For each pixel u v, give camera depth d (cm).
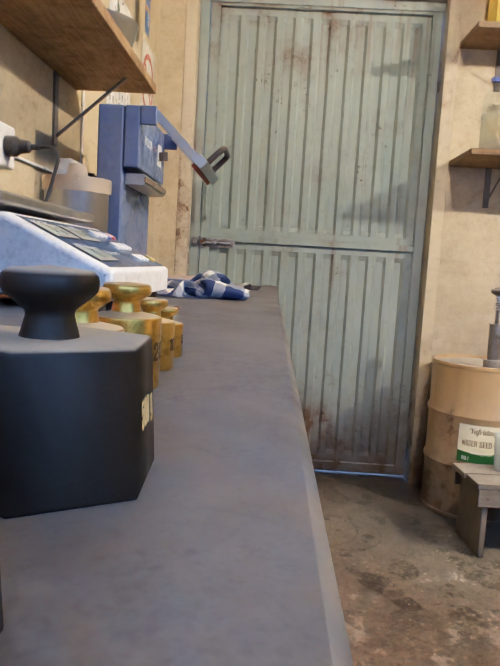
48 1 102.8
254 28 268.2
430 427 250.0
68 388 13.5
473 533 211.6
